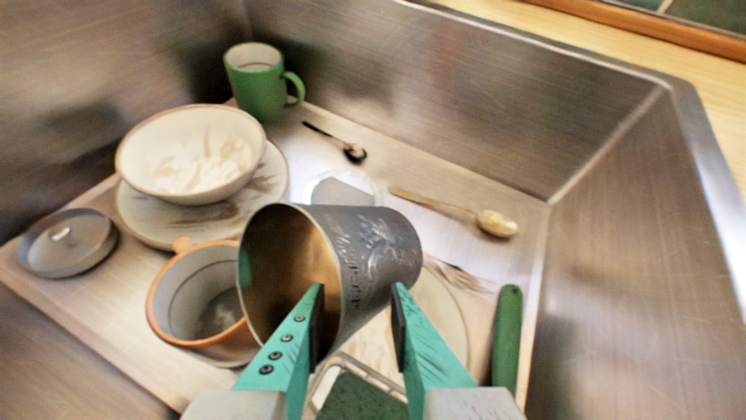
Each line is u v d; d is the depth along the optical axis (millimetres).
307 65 481
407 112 454
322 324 132
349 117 513
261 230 149
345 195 422
